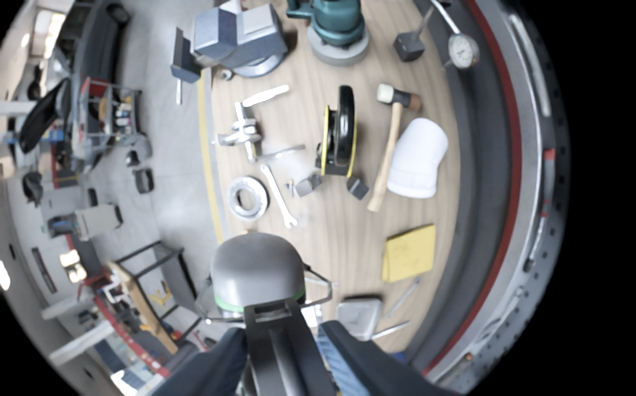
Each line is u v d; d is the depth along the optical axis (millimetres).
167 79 1735
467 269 210
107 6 1503
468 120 220
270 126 429
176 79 1679
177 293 1904
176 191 1809
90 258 4332
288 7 292
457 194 280
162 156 1845
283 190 435
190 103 1624
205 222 1701
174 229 1912
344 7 197
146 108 1917
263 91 426
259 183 440
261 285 100
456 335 135
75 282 3123
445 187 294
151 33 1863
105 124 1547
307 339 51
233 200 457
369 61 330
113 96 2060
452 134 276
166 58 1732
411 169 245
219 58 339
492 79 125
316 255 422
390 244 341
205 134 1586
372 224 368
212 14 271
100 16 1443
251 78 433
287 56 395
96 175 3030
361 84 346
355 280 390
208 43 278
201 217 1713
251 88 436
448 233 291
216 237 1675
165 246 2054
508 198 120
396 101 299
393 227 350
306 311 448
